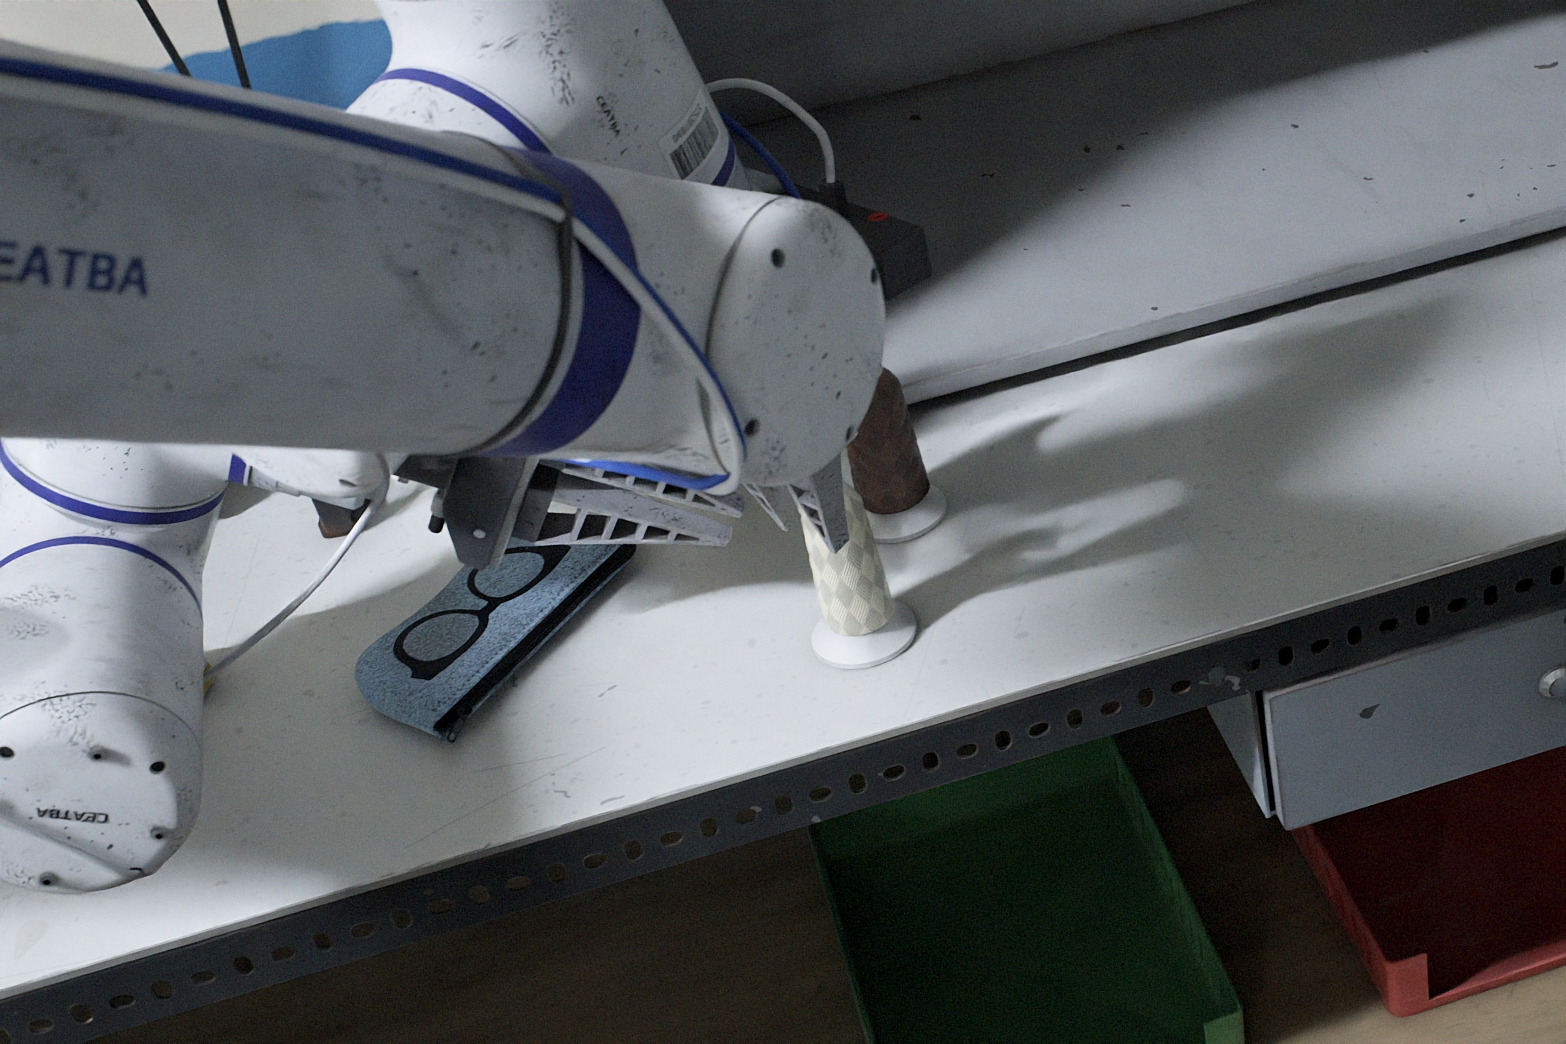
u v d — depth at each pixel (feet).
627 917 5.909
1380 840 5.747
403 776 3.692
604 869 3.620
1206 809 5.943
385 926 3.557
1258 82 5.149
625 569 4.081
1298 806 3.990
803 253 2.440
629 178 2.370
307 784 3.709
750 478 2.487
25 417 1.758
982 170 4.979
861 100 5.359
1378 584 3.754
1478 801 5.813
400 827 3.590
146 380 1.802
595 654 3.888
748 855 6.038
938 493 4.106
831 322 2.512
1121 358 4.433
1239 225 4.624
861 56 5.302
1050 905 5.719
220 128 1.747
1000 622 3.808
